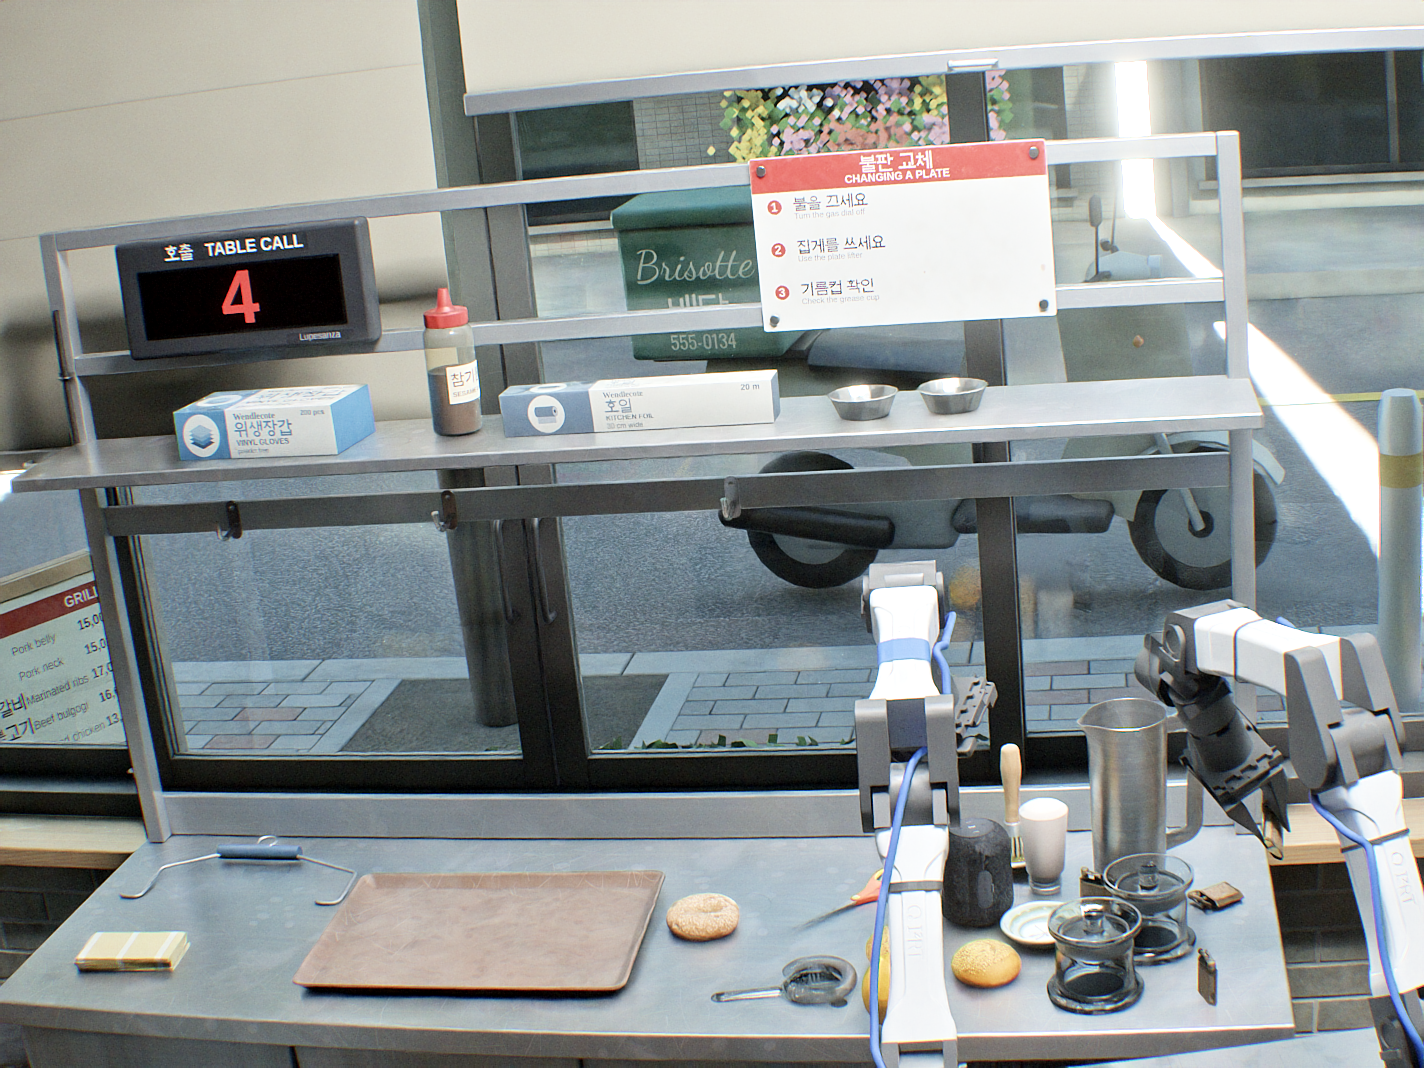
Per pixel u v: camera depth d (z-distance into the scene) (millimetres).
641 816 2483
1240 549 2218
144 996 2172
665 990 2103
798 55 2261
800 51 2259
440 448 2217
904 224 2183
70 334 2419
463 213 2495
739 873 2368
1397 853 1643
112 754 2868
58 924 2856
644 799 2475
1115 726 2215
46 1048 2201
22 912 2862
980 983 2026
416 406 2469
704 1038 2003
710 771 2646
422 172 2385
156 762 2811
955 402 2121
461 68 2443
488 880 2388
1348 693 1715
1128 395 2137
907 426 2097
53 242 2387
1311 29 2134
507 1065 2076
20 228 2507
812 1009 2032
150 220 2366
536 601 2624
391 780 2742
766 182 2198
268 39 2375
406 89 2359
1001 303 2187
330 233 2275
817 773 2618
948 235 2177
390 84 2361
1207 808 2341
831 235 2202
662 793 2480
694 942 2205
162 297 2336
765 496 2319
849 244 2201
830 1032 1982
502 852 2490
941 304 2200
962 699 2004
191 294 2328
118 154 2452
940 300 2199
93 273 2502
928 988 1654
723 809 2459
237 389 2508
